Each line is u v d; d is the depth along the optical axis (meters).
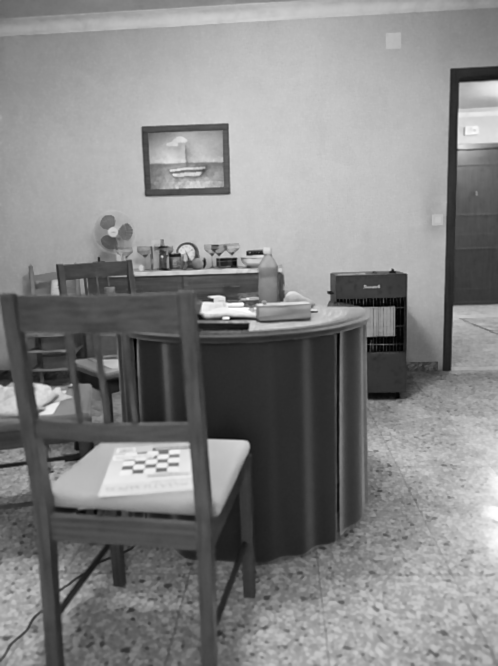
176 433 1.122
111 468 1.381
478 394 3.519
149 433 1.126
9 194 4.118
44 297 1.095
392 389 3.424
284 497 1.762
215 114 3.937
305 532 1.793
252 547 1.578
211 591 1.184
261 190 4.007
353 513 1.967
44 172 4.076
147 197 4.063
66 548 1.906
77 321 1.083
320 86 3.865
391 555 1.799
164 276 3.731
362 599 1.588
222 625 1.501
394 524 1.989
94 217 4.110
